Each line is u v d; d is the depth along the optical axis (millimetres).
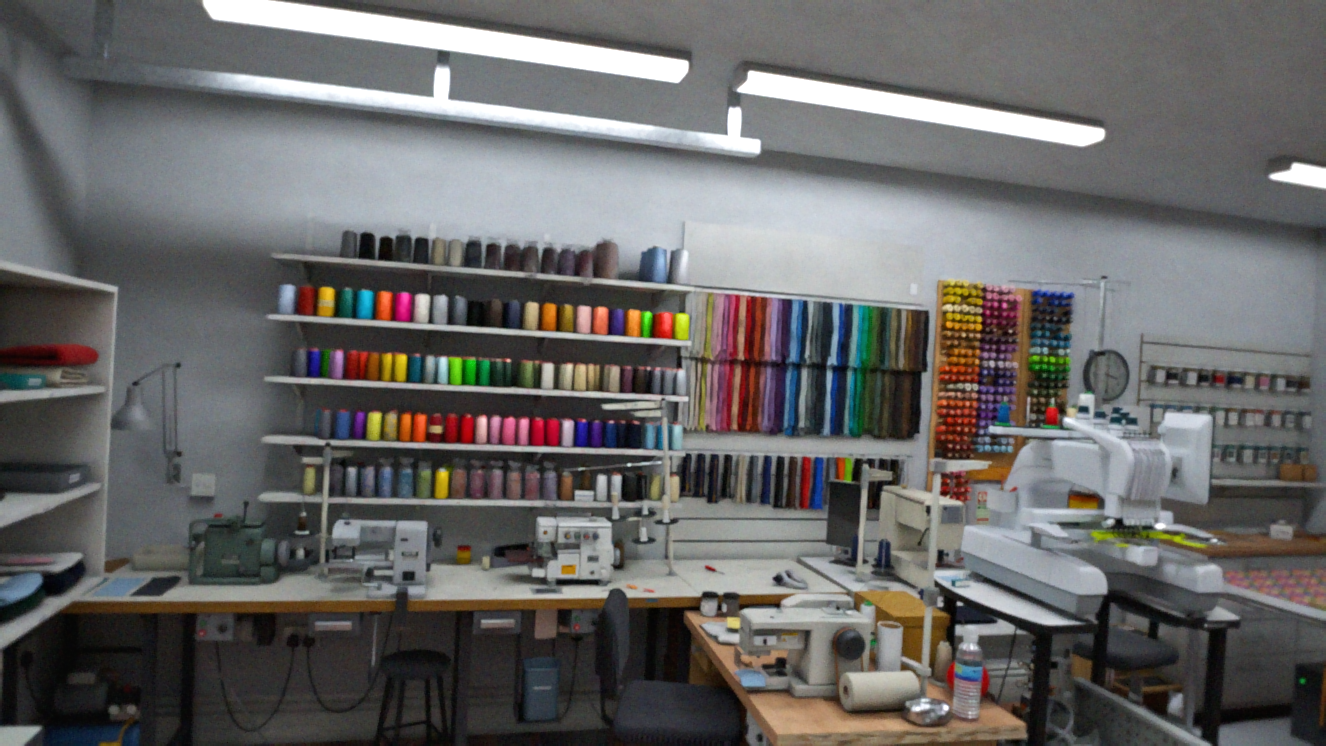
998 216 4236
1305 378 4733
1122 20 2319
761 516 3905
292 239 3384
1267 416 4702
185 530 3294
